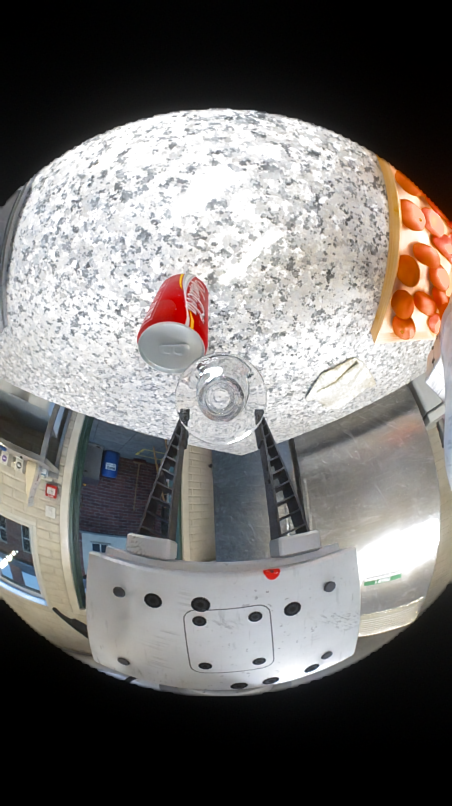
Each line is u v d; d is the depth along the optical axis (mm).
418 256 72
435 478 304
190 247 158
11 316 151
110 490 3315
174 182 82
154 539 73
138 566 54
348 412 557
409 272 97
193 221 129
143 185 77
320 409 521
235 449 824
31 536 524
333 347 299
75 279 158
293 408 505
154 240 144
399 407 553
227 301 228
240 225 135
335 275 177
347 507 610
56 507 765
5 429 652
